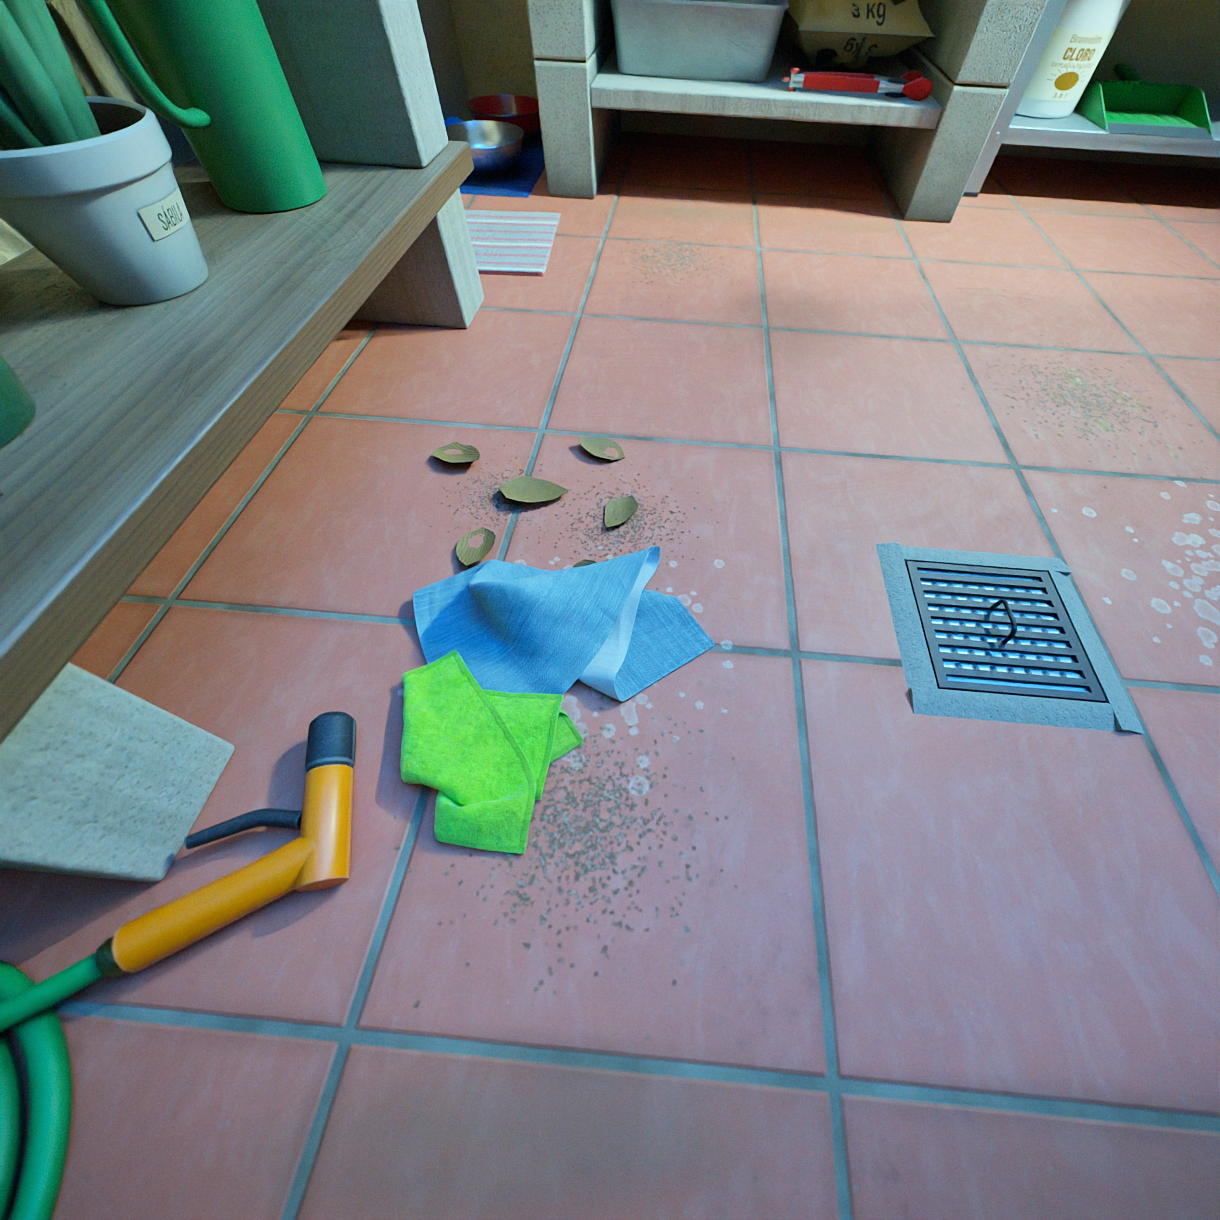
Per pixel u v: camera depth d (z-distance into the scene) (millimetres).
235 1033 308
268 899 331
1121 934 351
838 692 447
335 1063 302
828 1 941
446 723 408
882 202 1116
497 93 1313
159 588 488
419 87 582
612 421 654
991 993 330
